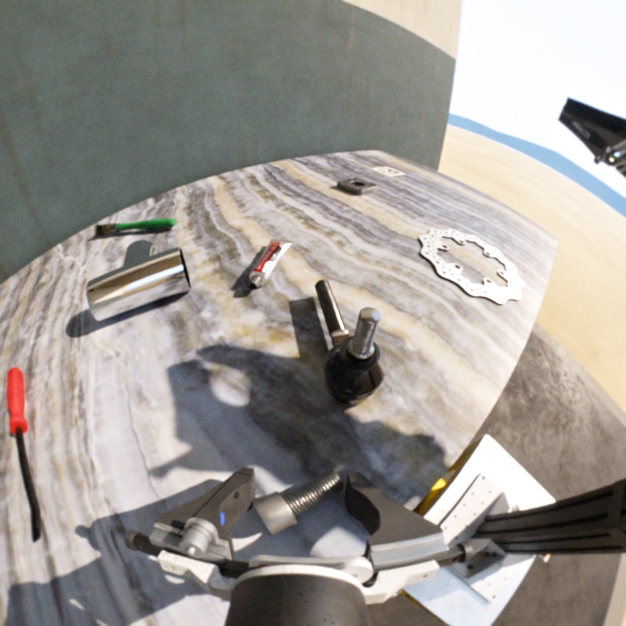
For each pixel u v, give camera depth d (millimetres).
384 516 112
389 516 112
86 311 294
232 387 235
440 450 193
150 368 242
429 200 588
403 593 399
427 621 361
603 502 99
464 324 297
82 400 202
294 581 56
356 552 136
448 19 622
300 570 62
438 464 184
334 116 822
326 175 667
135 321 286
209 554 76
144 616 71
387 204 538
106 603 67
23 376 201
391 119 982
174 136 554
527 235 529
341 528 151
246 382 240
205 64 446
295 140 810
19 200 321
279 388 237
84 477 146
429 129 1175
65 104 275
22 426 147
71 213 470
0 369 196
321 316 301
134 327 279
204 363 252
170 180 638
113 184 520
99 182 486
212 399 225
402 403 228
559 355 1140
